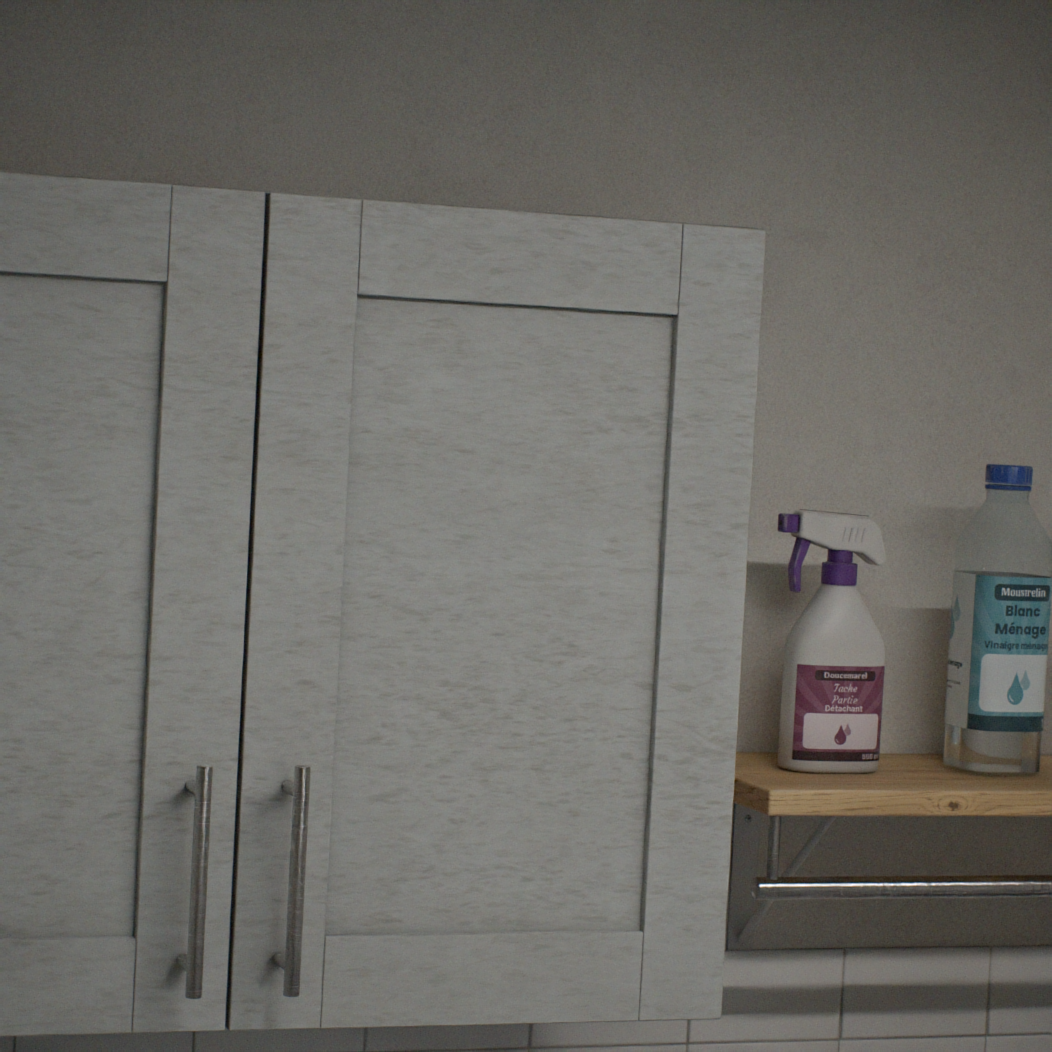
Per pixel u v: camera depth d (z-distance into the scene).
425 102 2.539
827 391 2.685
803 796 2.436
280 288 2.166
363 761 2.219
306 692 2.192
